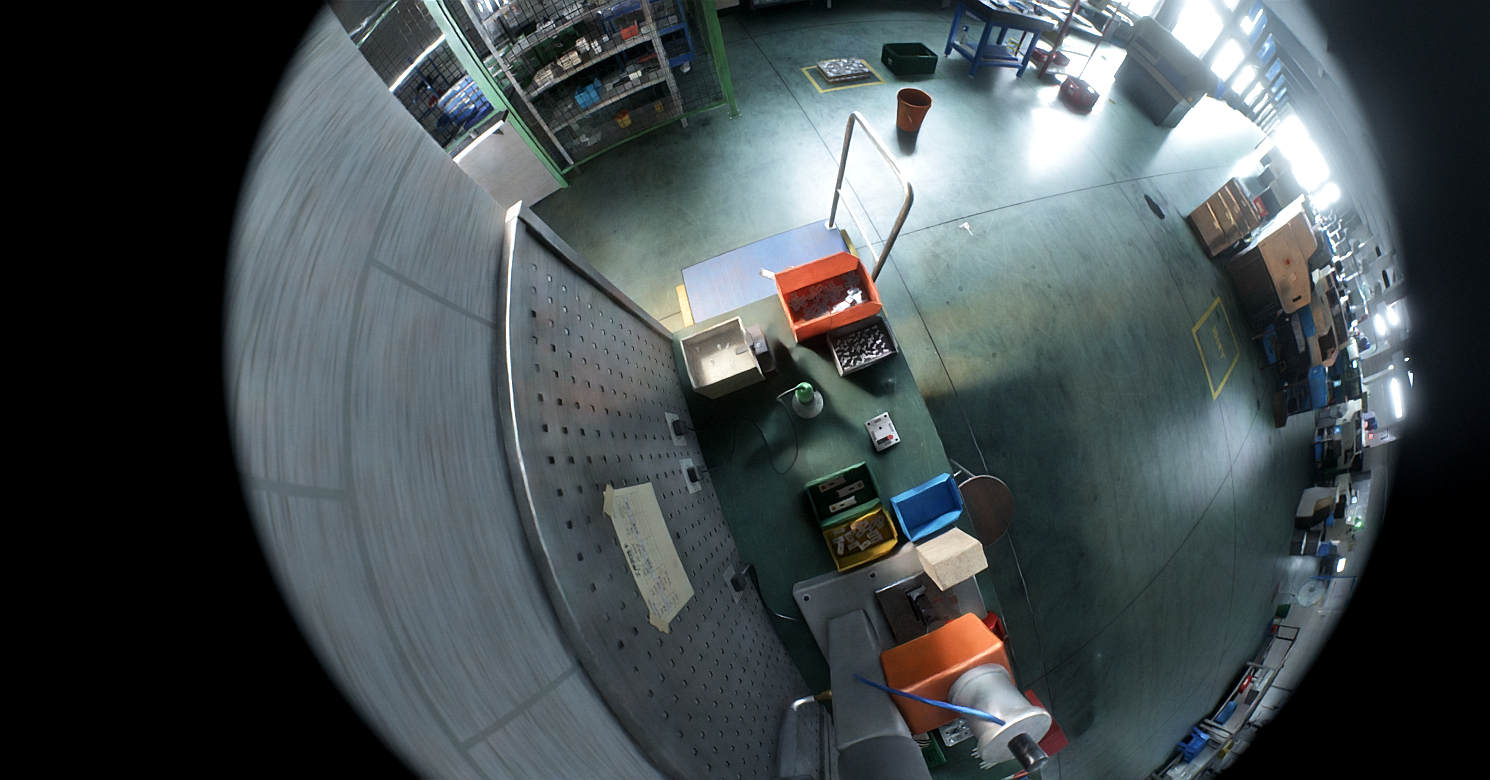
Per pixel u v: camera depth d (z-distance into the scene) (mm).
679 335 925
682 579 441
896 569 690
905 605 647
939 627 499
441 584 101
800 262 1666
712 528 671
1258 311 1587
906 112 2043
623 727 159
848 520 746
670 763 137
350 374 82
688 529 559
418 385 159
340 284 75
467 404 220
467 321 246
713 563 583
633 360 631
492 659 99
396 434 120
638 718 163
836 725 282
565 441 334
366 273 106
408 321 158
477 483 197
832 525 752
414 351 162
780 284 893
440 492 148
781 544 764
